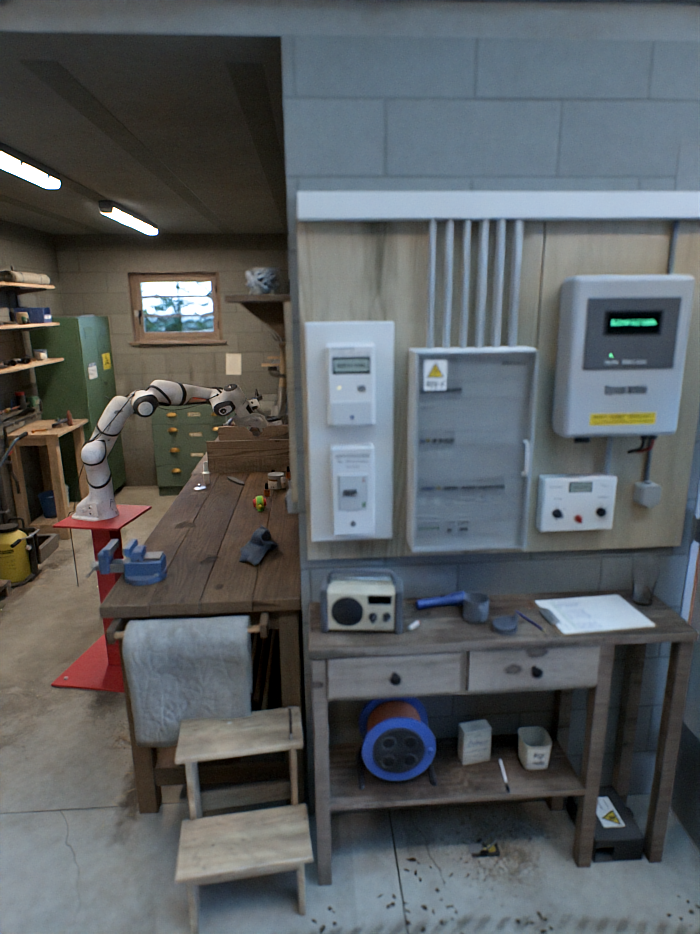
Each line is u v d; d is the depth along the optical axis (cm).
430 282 175.5
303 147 169.5
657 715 226.0
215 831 190.8
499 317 179.1
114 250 590.9
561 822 222.8
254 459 372.5
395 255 176.6
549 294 182.4
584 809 198.5
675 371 175.6
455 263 178.3
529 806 230.0
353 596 181.6
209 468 372.1
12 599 399.7
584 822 199.8
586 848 202.7
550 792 195.8
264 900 194.8
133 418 633.4
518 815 226.0
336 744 218.0
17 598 401.0
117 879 202.5
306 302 178.3
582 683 185.5
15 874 204.8
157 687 200.3
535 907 191.5
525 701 220.6
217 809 230.3
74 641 348.2
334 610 182.9
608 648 183.5
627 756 223.7
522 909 190.9
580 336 171.2
